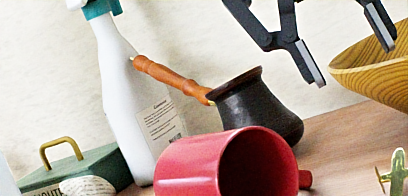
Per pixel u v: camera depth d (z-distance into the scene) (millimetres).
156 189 749
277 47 691
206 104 961
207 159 689
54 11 1214
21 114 1304
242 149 761
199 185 692
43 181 1102
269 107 889
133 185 1102
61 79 1247
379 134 841
